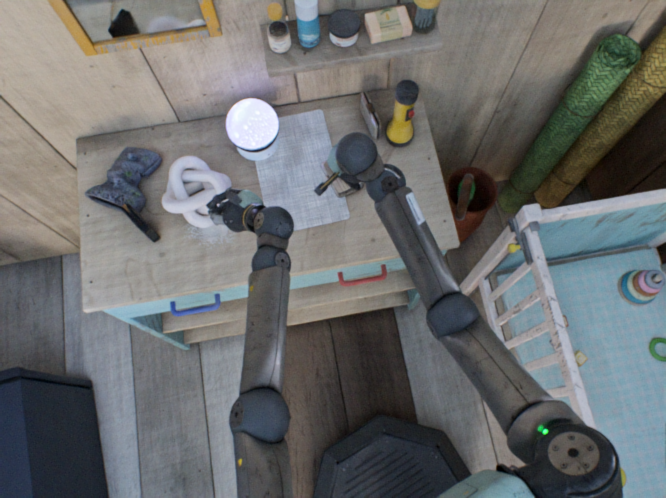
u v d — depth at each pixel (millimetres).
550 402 826
